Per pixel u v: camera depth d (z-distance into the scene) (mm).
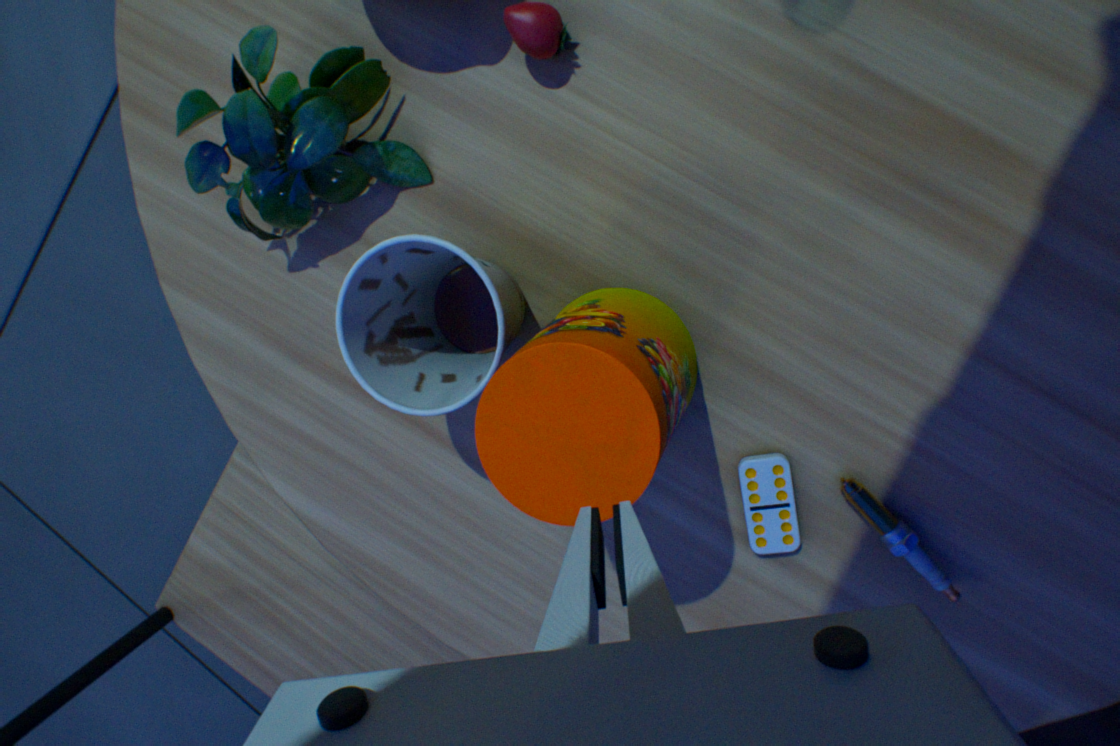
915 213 317
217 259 394
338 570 755
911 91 308
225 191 385
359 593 756
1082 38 291
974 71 301
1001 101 301
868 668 79
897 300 326
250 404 409
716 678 81
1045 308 314
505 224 357
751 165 327
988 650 351
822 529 356
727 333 345
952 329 324
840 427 344
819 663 81
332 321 388
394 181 358
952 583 348
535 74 339
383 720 84
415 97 353
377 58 353
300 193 341
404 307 340
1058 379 319
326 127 321
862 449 344
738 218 333
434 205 362
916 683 75
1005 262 314
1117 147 296
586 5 328
